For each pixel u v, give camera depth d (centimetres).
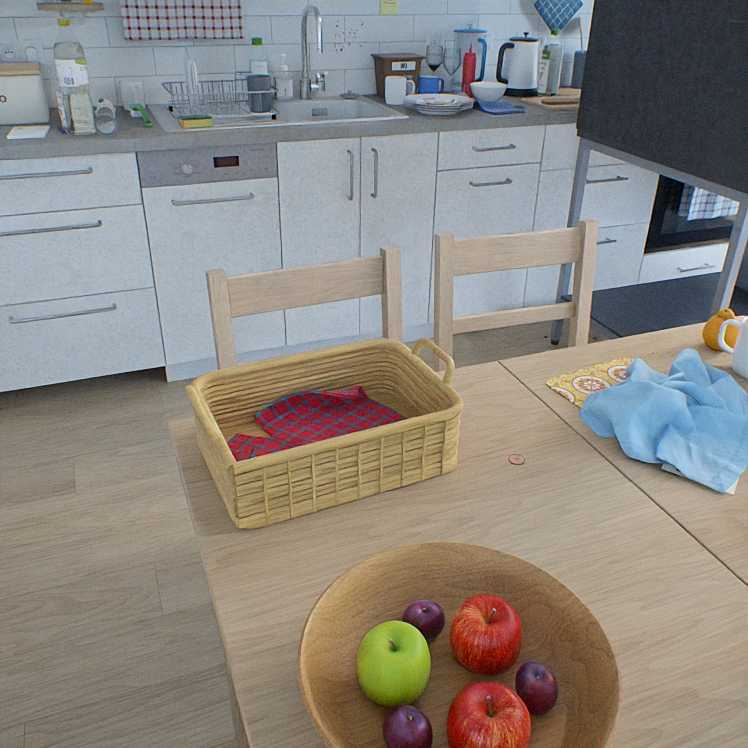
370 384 120.9
